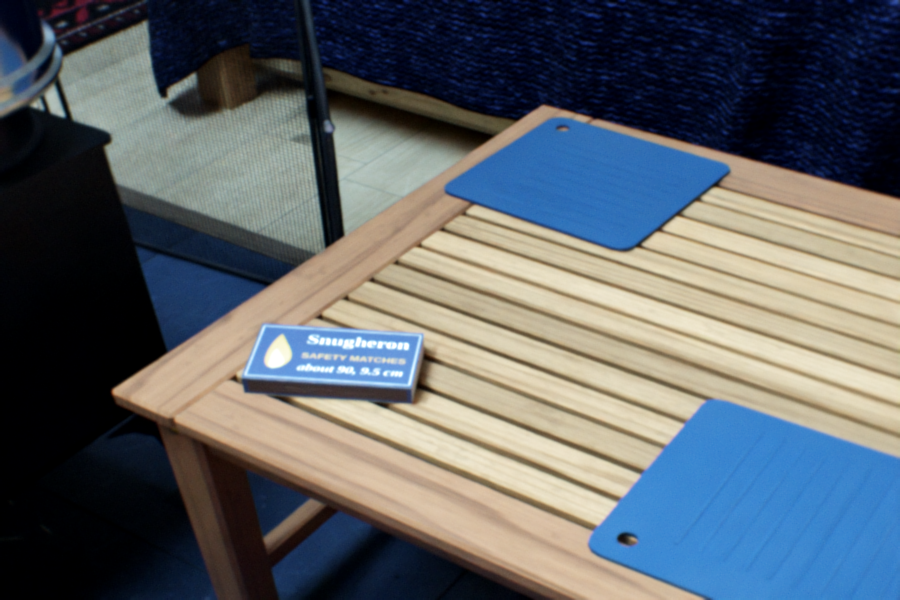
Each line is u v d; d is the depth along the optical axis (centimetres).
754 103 142.1
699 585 72.1
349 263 98.8
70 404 104.7
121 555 125.1
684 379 87.3
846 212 103.9
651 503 77.3
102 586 121.9
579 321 92.8
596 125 116.1
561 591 72.6
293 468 80.6
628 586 72.6
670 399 85.7
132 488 132.5
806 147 145.4
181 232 171.2
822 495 77.7
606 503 78.0
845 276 96.9
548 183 107.3
